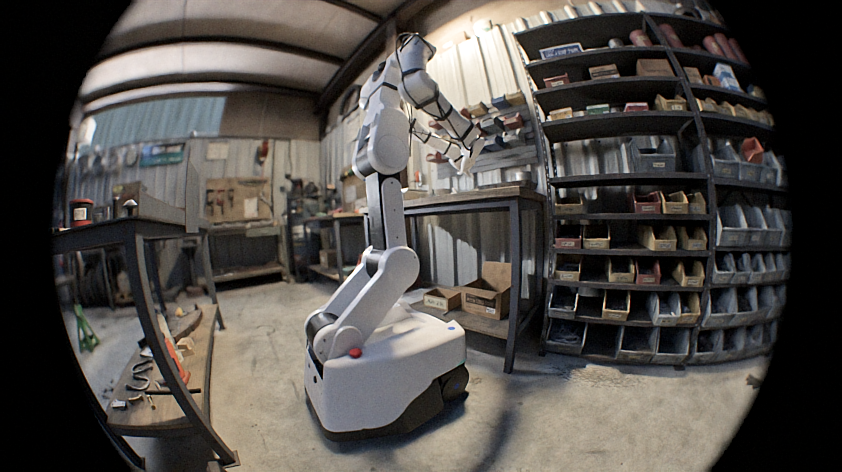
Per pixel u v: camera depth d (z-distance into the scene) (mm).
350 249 3069
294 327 1472
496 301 1100
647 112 489
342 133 3040
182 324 745
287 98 3225
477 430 584
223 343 1028
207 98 2000
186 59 1088
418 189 1615
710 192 307
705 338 303
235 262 2671
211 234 1957
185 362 456
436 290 1510
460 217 1747
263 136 3010
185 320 806
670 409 235
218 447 238
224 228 2124
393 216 782
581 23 581
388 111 712
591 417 464
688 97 277
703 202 358
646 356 532
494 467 398
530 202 992
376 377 569
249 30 1405
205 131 2138
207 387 427
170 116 1506
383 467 432
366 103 976
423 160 1957
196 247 1939
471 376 929
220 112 2275
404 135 762
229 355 917
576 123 825
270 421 538
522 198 890
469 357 1099
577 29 643
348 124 2824
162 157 1503
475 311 1204
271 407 622
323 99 3272
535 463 367
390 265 738
